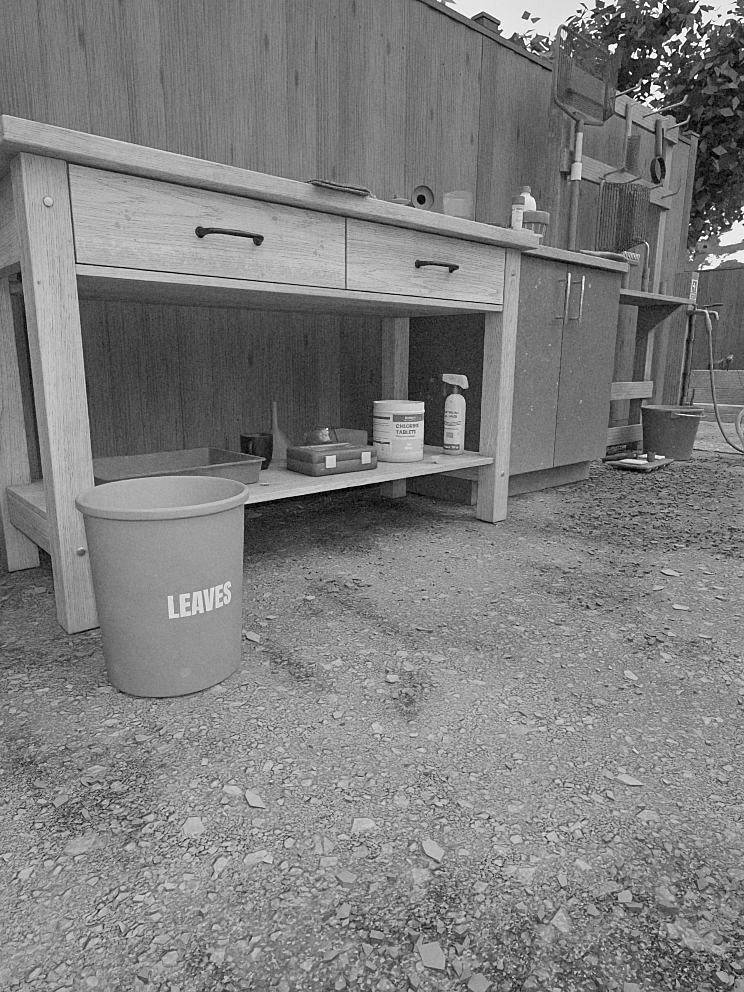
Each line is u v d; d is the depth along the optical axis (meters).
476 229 1.656
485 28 2.508
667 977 0.532
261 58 1.923
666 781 0.770
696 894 0.615
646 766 0.804
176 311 1.877
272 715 0.915
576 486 2.591
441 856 0.655
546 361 2.268
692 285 3.722
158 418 1.893
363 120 2.201
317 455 1.598
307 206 1.346
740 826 0.702
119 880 0.626
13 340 1.431
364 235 1.470
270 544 1.753
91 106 1.638
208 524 0.916
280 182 1.257
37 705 0.938
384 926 0.577
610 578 1.498
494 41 2.559
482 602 1.346
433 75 2.382
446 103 2.450
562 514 2.115
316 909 0.594
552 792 0.755
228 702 0.948
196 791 0.753
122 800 0.740
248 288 1.298
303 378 2.215
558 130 2.690
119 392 1.804
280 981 0.524
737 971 0.537
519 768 0.798
